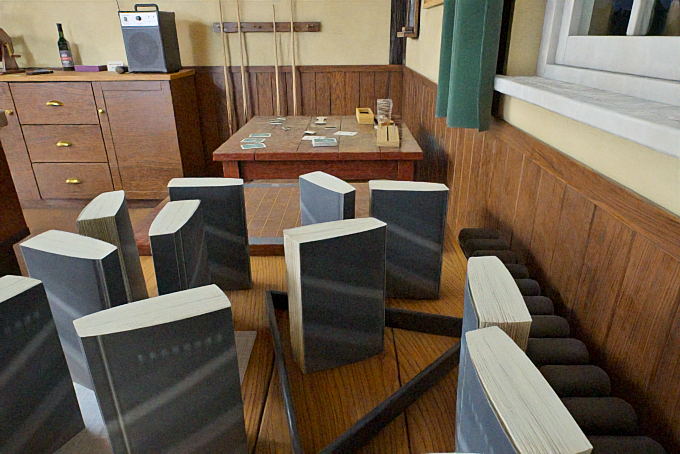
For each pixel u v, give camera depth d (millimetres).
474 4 1031
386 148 1660
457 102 1124
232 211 677
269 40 3127
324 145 1708
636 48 747
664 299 553
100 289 457
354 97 3266
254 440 458
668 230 531
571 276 784
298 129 2012
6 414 396
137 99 2831
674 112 576
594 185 690
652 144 514
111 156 2971
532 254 951
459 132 1579
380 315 559
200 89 3265
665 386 552
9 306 380
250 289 729
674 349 537
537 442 242
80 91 2812
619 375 646
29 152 2972
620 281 644
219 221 681
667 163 546
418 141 2506
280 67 3185
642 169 593
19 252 2551
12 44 3004
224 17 3076
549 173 870
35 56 3198
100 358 339
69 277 462
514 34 1071
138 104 2842
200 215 592
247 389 523
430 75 2132
